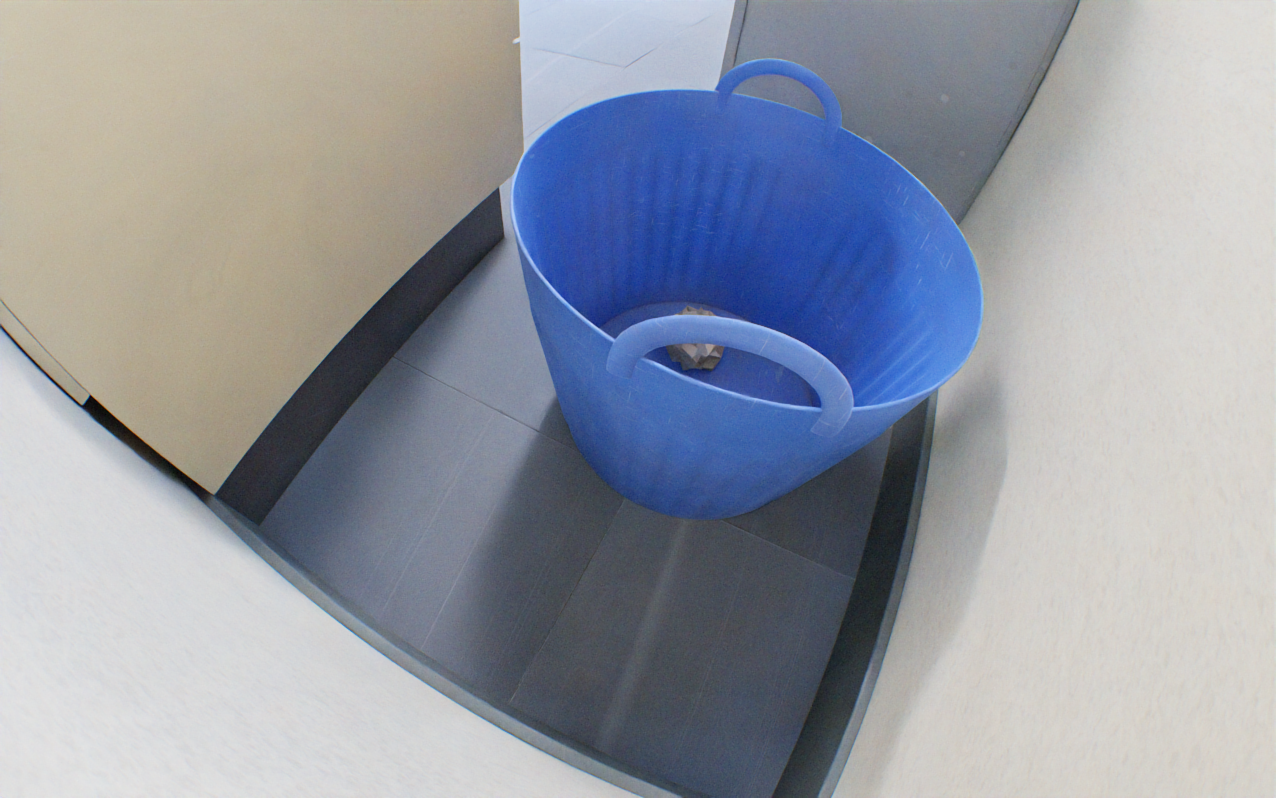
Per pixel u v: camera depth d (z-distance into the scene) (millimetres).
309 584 403
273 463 511
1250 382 116
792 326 670
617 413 375
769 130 520
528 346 681
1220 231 146
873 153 469
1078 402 279
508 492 572
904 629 396
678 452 387
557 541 546
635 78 1150
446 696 368
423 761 171
